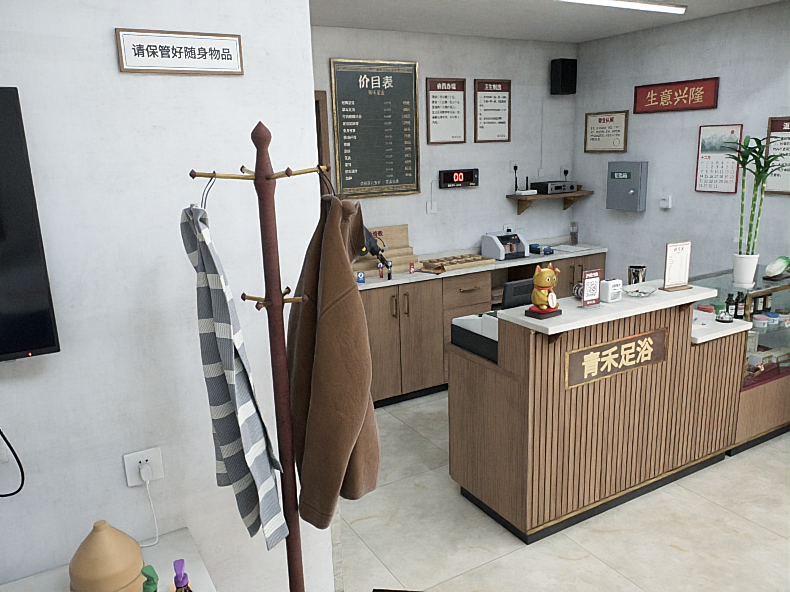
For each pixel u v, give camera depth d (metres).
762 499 3.117
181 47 1.435
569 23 4.172
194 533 1.683
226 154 1.539
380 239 4.215
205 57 1.465
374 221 4.435
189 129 1.486
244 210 1.587
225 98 1.513
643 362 2.937
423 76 4.414
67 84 1.346
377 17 3.769
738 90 3.984
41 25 1.303
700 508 3.059
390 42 4.241
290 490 1.522
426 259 4.695
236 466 1.462
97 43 1.359
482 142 4.746
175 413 1.596
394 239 4.510
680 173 4.420
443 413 4.227
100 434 1.514
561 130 5.139
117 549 1.372
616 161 4.817
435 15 3.766
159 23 1.412
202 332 1.364
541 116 5.007
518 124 4.908
